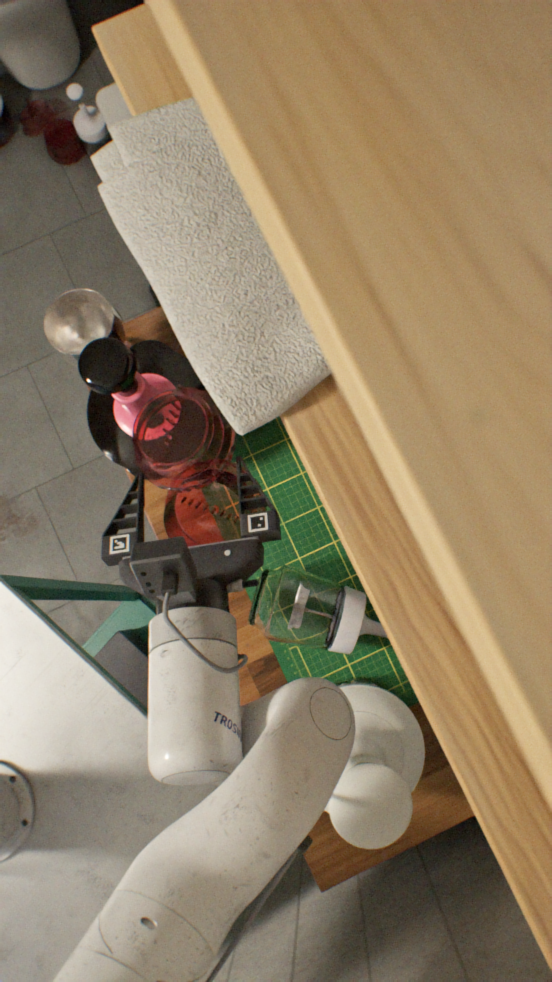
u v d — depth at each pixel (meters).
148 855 0.524
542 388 0.166
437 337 0.168
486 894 0.873
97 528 1.846
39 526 1.847
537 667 0.159
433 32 0.176
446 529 0.163
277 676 0.945
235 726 0.591
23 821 0.926
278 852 0.529
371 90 0.174
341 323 0.168
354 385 0.171
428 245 0.170
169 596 0.562
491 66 0.175
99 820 0.931
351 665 0.944
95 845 0.928
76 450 1.869
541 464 0.164
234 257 0.470
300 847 0.544
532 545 0.162
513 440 0.165
